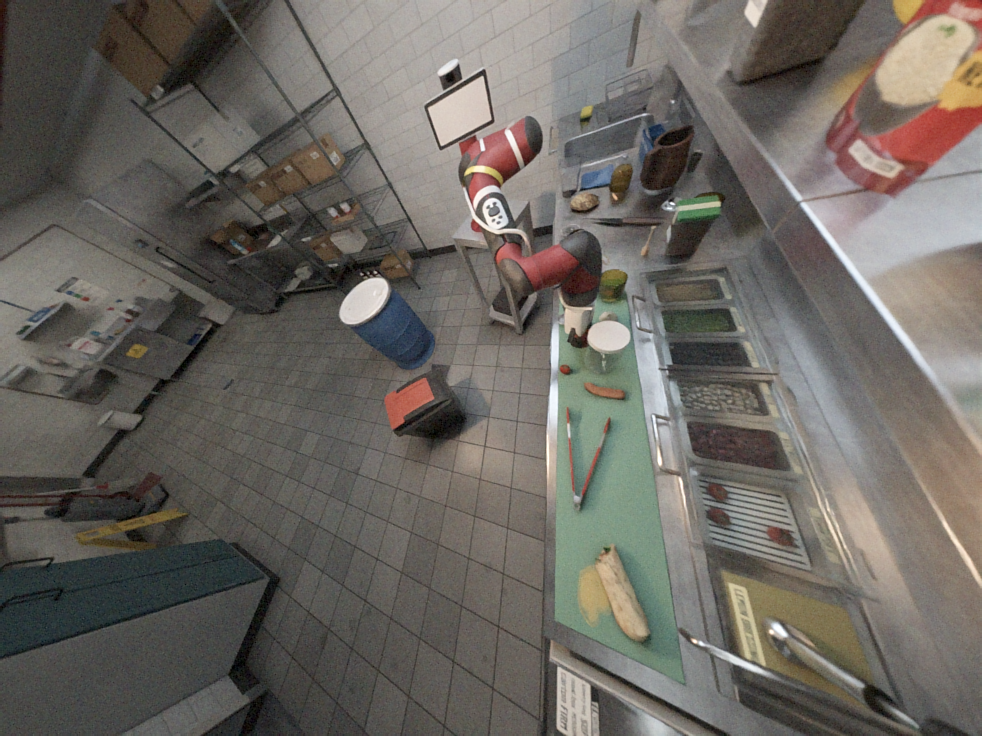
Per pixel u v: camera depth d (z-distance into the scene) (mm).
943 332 136
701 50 374
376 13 1379
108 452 3690
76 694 959
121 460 3434
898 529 380
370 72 1606
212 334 4538
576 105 1523
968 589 314
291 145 2155
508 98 1565
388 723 1120
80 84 2105
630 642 443
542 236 2366
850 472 443
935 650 340
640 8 631
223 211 3105
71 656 948
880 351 150
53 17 1437
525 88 1508
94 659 996
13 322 3043
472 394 1801
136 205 2567
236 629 1434
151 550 1542
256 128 2094
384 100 1721
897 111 168
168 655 1184
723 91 307
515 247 561
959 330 134
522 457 1459
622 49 1295
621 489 554
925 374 132
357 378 2377
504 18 1294
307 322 3340
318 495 1881
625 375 669
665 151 830
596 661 448
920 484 357
